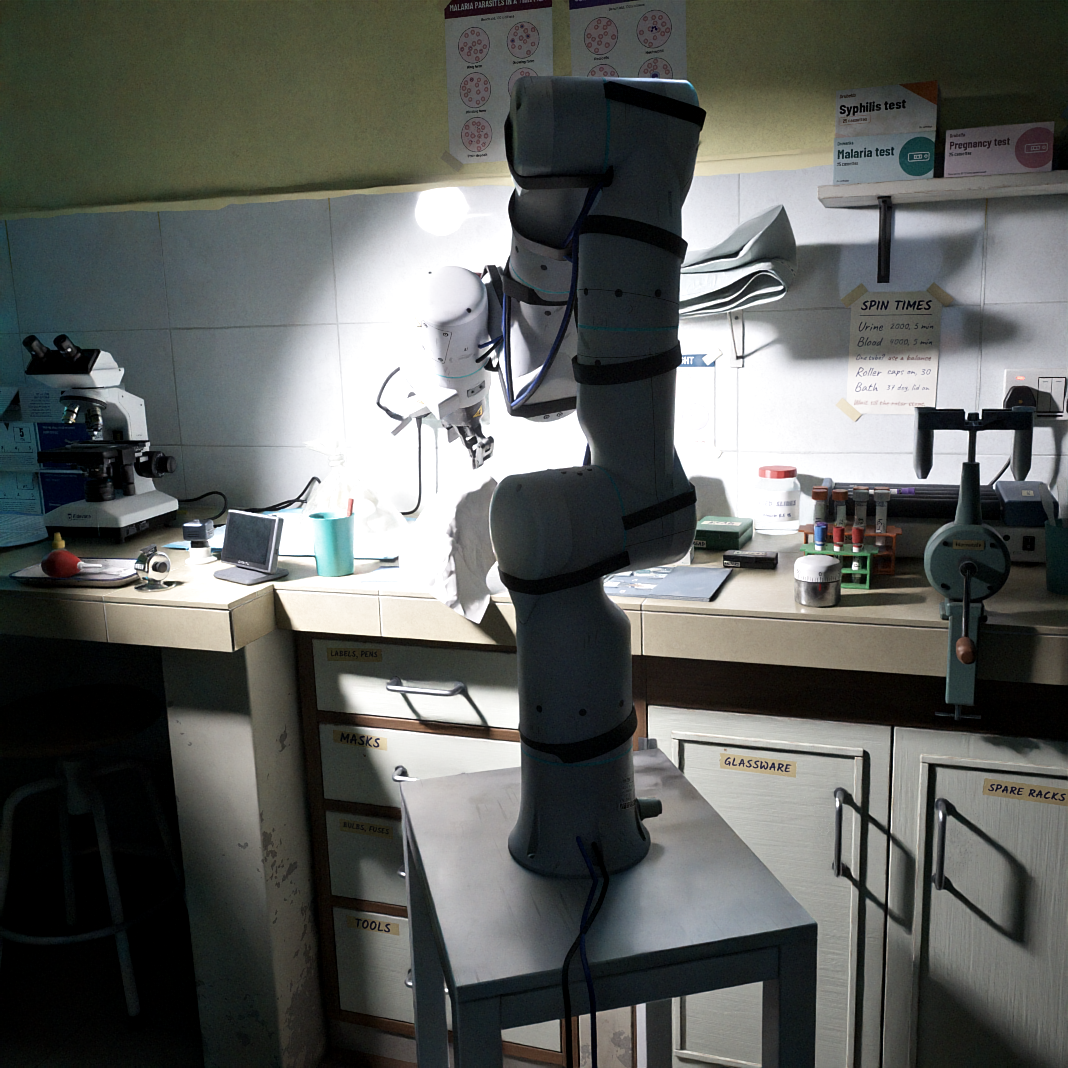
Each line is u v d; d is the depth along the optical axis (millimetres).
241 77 2154
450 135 2039
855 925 1528
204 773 1695
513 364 1351
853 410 1901
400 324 2142
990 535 1309
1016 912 1456
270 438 2287
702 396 1980
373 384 2186
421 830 1247
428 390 1488
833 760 1494
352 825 1771
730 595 1514
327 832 1791
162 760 2555
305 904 1816
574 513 1071
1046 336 1783
